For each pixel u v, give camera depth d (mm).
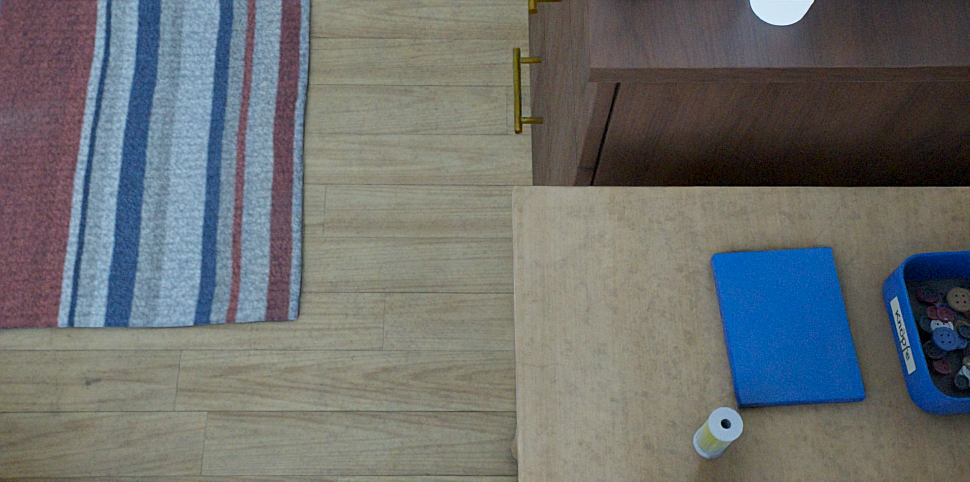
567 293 879
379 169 1766
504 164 1771
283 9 1882
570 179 1099
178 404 1603
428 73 1842
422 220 1729
